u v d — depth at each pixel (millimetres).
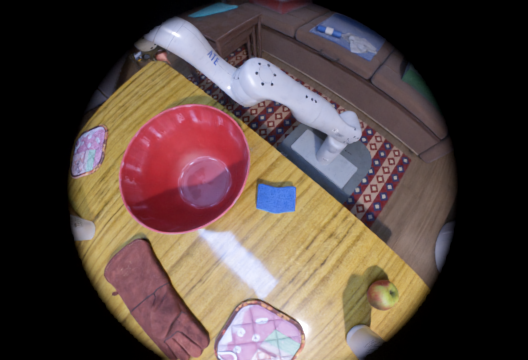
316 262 420
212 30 835
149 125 364
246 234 441
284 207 428
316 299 399
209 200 460
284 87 375
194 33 276
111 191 481
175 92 559
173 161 458
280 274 416
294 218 447
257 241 437
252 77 329
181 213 420
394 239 1084
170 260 431
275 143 1268
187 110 375
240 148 391
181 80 571
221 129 406
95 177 495
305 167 902
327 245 429
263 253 429
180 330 366
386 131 1275
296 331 375
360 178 879
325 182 880
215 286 414
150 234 448
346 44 994
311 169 899
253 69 325
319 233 436
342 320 384
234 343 373
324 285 406
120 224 456
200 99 546
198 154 482
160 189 425
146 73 592
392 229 1101
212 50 328
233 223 449
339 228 438
